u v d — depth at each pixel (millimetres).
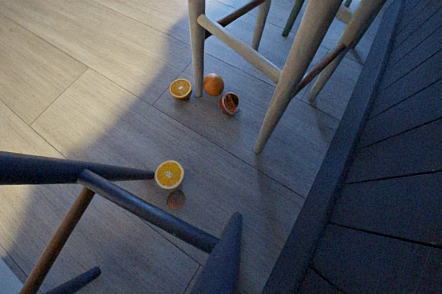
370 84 451
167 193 447
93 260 394
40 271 209
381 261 189
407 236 178
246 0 703
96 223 421
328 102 540
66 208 432
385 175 256
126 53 604
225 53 603
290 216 431
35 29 655
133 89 552
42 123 512
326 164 441
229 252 148
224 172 466
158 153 482
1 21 681
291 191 451
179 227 183
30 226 416
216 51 606
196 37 333
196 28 314
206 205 438
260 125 512
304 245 329
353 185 316
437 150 197
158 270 390
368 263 203
